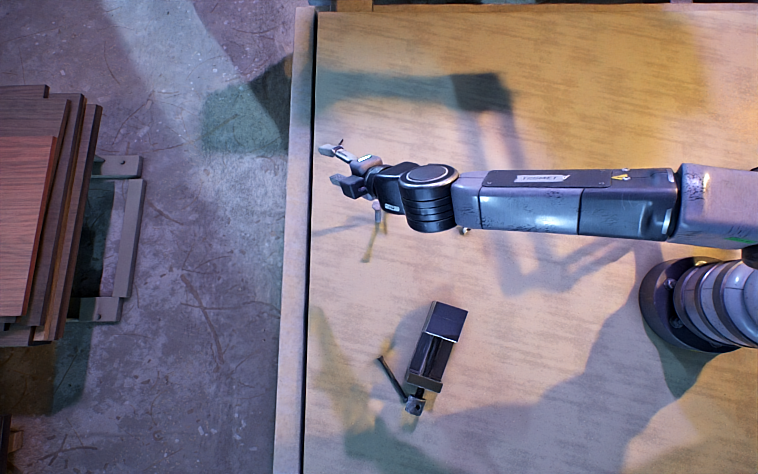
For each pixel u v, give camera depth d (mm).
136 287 1657
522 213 319
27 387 1561
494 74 890
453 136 853
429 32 916
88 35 1948
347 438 710
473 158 841
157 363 1585
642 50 908
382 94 876
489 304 769
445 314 706
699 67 898
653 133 858
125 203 1744
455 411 722
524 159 842
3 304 1088
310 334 753
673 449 709
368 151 844
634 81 888
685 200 260
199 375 1575
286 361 758
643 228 283
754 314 565
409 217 376
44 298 1147
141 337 1609
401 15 928
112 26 1959
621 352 749
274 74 1903
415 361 717
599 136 856
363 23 920
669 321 717
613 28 922
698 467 703
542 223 317
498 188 320
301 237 816
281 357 760
